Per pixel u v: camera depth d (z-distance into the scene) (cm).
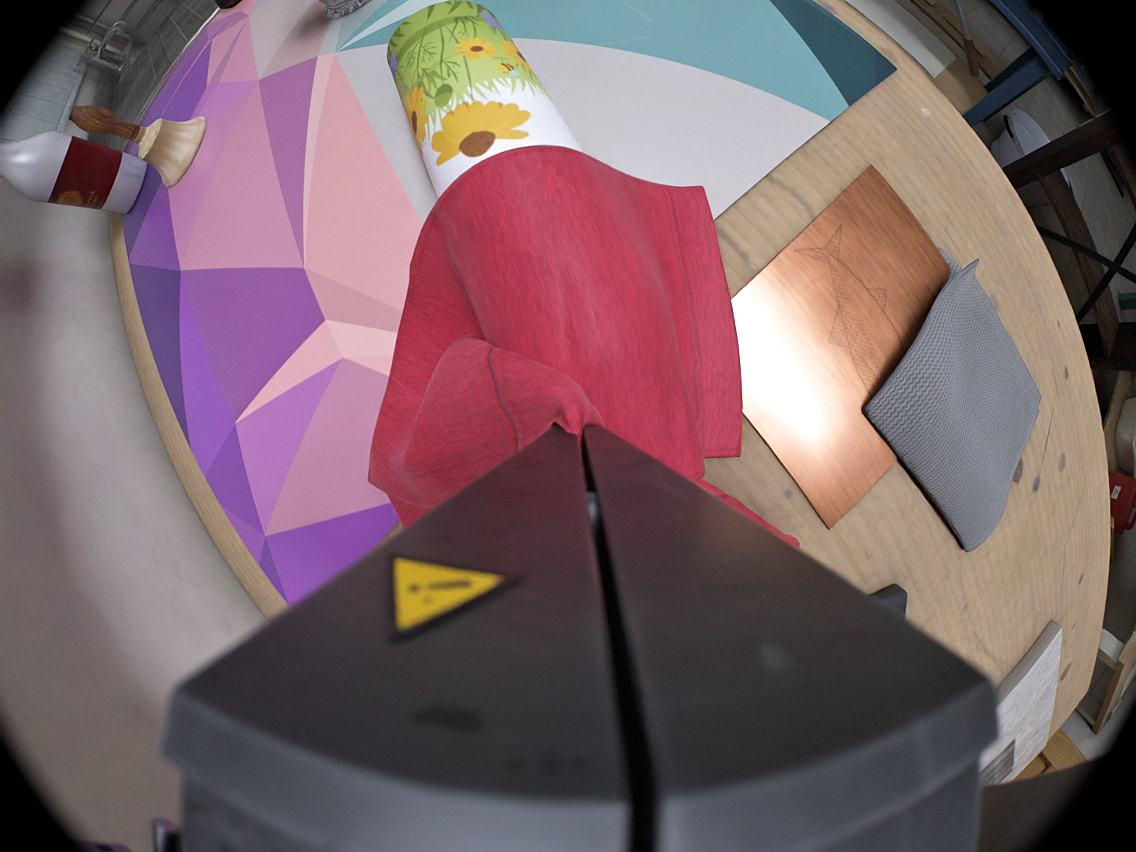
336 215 19.5
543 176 11.6
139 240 24.1
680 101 15.7
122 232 25.3
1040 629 13.7
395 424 18.5
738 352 16.8
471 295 13.7
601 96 16.3
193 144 20.5
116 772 5.9
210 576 23.2
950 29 41.3
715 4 13.9
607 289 11.8
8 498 7.8
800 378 16.6
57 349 16.2
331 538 22.0
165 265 23.1
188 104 21.4
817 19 12.6
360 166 18.9
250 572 24.5
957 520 14.8
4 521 6.8
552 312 11.8
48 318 15.3
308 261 20.1
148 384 25.2
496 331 13.1
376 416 20.4
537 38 16.2
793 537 16.5
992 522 13.8
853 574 17.3
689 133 15.9
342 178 19.1
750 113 15.1
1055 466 13.1
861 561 17.1
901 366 14.5
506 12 16.1
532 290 11.9
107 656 10.9
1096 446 11.2
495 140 11.6
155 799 6.9
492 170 11.6
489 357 11.6
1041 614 13.8
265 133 19.8
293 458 21.8
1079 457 12.1
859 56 12.6
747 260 16.5
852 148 14.4
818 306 16.0
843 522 17.1
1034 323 12.7
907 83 12.2
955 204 13.2
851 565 17.2
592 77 16.2
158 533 20.8
